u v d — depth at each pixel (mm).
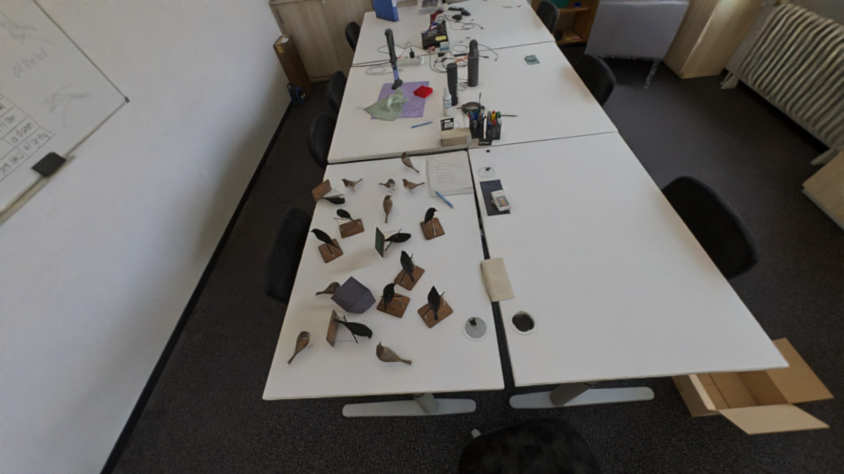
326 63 3797
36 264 1330
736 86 2945
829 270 1783
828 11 2232
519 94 1932
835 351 1535
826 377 1474
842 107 2096
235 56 2709
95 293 1537
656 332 988
